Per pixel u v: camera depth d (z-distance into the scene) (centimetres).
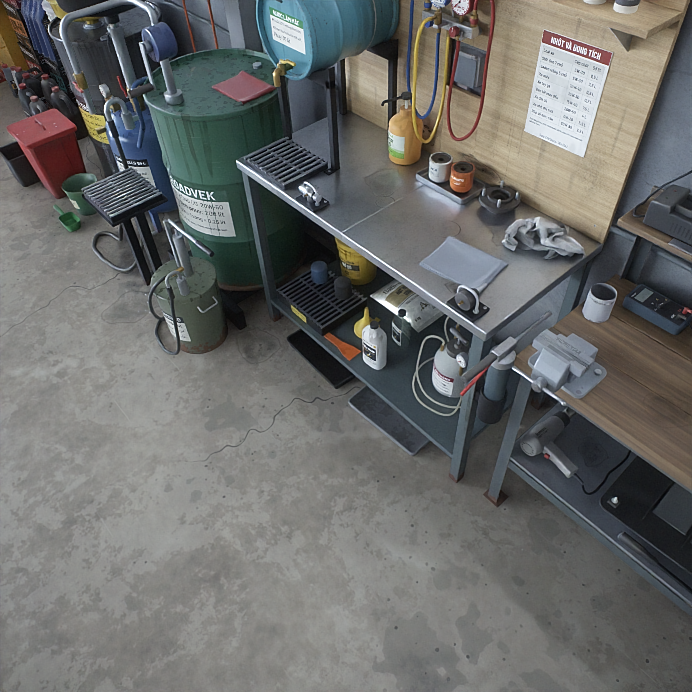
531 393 255.9
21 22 414.4
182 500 230.3
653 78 150.1
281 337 283.0
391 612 200.4
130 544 219.7
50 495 234.1
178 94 231.4
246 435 248.3
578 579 204.8
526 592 202.7
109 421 255.8
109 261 321.3
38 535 223.5
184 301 251.7
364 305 269.3
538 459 200.3
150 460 242.5
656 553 178.3
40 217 353.1
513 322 244.7
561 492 192.3
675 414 151.8
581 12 140.7
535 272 180.6
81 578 212.3
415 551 213.5
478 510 222.5
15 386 270.5
